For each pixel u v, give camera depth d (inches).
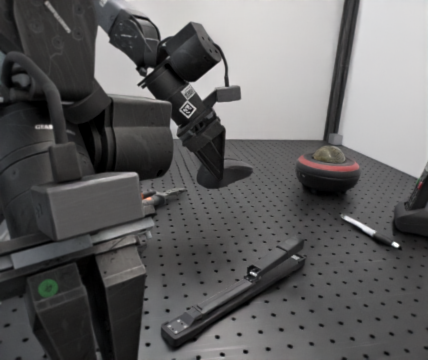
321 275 20.49
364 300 18.52
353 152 50.13
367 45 48.27
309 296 18.58
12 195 8.48
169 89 22.81
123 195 6.47
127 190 6.51
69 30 8.57
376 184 37.00
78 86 9.07
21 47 8.08
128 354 8.26
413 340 15.98
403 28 41.75
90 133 10.67
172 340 14.77
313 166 32.28
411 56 40.59
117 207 6.41
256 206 29.65
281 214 28.38
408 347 15.56
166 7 46.39
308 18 50.59
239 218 27.23
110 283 7.76
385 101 44.91
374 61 46.89
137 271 8.15
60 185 6.06
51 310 7.07
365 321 16.99
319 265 21.50
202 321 15.79
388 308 18.01
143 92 49.15
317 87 54.13
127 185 6.51
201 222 26.20
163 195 28.77
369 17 47.79
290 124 55.14
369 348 15.37
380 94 45.82
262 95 52.76
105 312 8.05
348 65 52.38
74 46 8.74
